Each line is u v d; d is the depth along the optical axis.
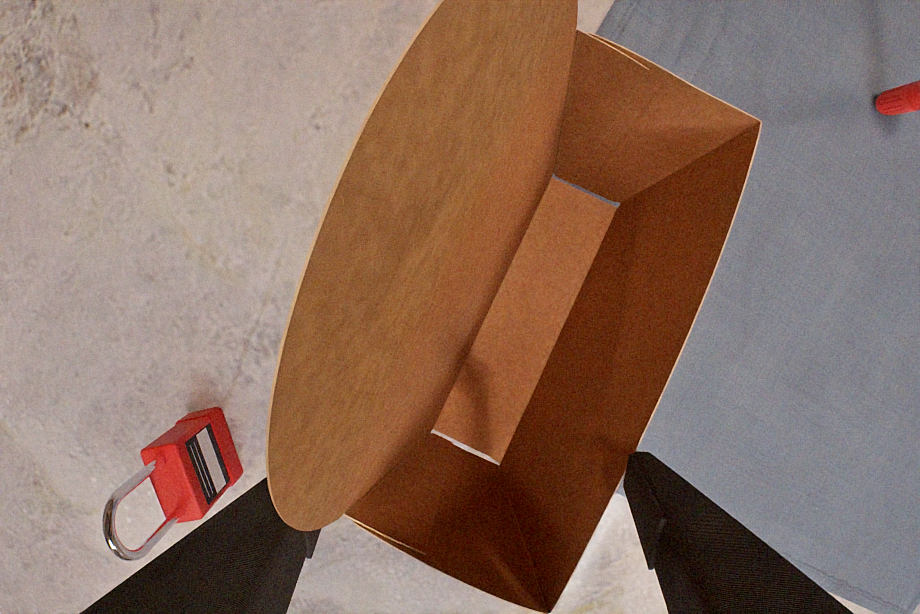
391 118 0.059
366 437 0.109
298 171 0.232
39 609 0.269
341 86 0.226
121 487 0.177
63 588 0.266
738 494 0.260
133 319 0.242
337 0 0.220
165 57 0.223
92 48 0.221
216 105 0.227
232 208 0.234
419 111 0.065
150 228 0.235
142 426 0.250
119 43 0.221
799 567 0.268
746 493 0.260
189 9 0.219
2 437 0.251
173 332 0.243
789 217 0.237
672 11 0.222
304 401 0.070
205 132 0.229
